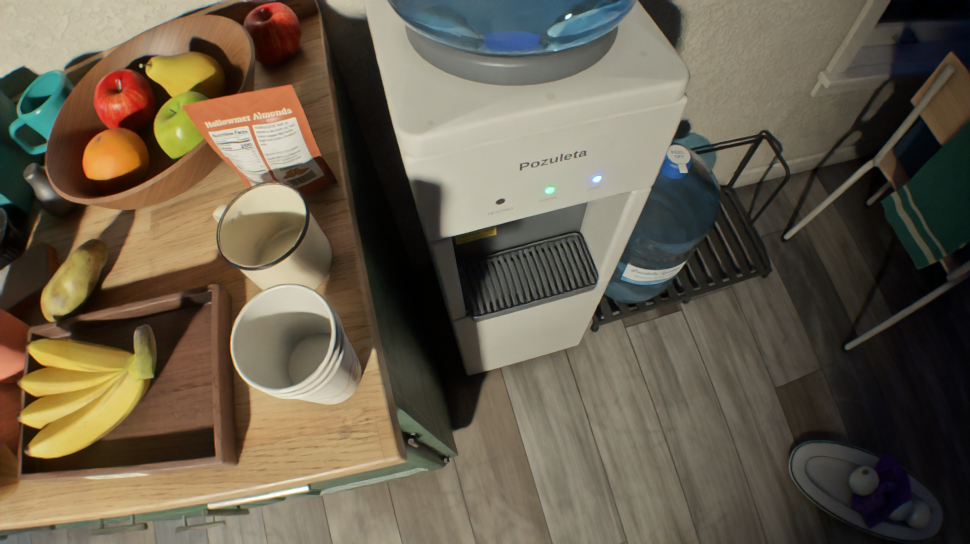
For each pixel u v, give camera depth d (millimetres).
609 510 1175
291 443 415
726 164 1384
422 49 481
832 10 856
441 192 537
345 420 421
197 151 434
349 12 676
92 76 511
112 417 396
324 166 492
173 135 449
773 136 1296
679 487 1181
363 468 409
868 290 1347
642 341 1345
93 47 572
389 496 1224
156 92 568
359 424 419
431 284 1452
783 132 1287
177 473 407
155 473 399
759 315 1346
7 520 387
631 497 1183
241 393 435
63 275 437
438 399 1042
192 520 1212
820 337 1303
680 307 1375
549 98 459
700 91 1043
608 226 778
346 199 512
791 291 1367
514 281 901
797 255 1412
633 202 671
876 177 1512
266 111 405
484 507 1200
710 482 1178
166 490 401
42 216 544
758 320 1341
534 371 1333
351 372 394
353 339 450
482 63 450
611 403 1284
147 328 383
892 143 932
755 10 834
